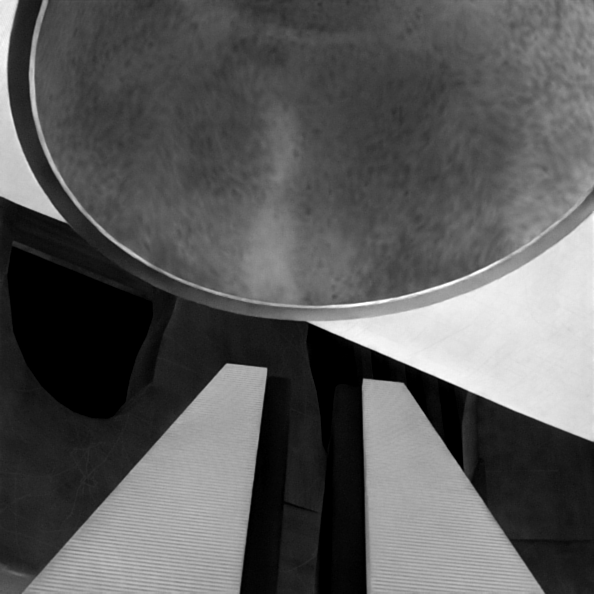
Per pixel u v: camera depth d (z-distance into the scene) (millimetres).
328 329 492
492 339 496
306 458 605
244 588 75
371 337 491
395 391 99
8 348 517
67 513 516
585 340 499
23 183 424
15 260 1466
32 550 497
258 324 621
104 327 1493
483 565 77
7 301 524
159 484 82
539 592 74
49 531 507
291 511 590
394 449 90
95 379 1446
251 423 91
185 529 77
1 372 511
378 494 84
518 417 656
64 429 529
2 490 494
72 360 1441
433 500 83
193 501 80
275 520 82
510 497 634
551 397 524
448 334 492
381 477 86
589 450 653
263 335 620
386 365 1433
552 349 502
